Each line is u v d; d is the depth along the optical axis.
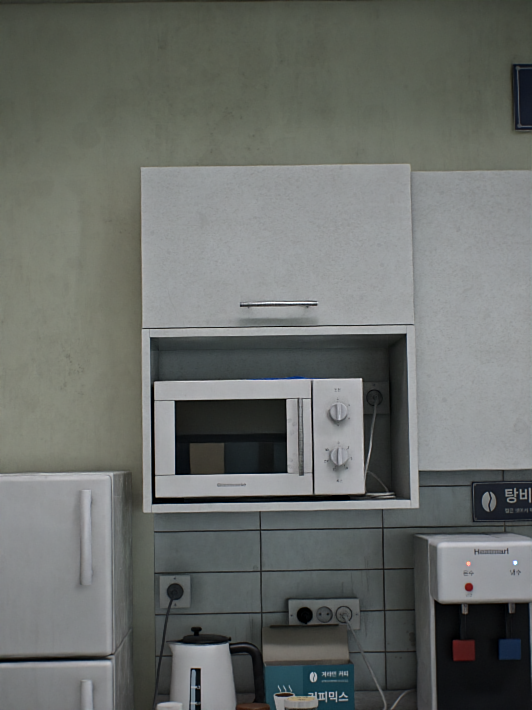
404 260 3.157
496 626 3.156
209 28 3.596
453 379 3.220
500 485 3.522
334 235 3.158
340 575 3.503
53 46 3.584
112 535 2.911
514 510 3.518
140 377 3.528
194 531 3.505
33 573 2.865
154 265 3.144
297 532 3.508
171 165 3.568
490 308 3.234
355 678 3.485
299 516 3.511
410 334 3.145
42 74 3.578
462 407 3.216
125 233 3.553
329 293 3.148
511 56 3.606
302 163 3.575
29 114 3.570
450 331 3.228
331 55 3.597
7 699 2.845
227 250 3.150
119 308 3.539
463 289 3.236
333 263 3.153
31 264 3.543
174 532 3.502
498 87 3.600
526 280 3.240
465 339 3.227
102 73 3.582
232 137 3.577
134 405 3.522
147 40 3.590
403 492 3.251
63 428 3.515
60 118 3.571
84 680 2.801
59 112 3.572
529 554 3.032
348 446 3.144
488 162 3.585
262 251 3.152
